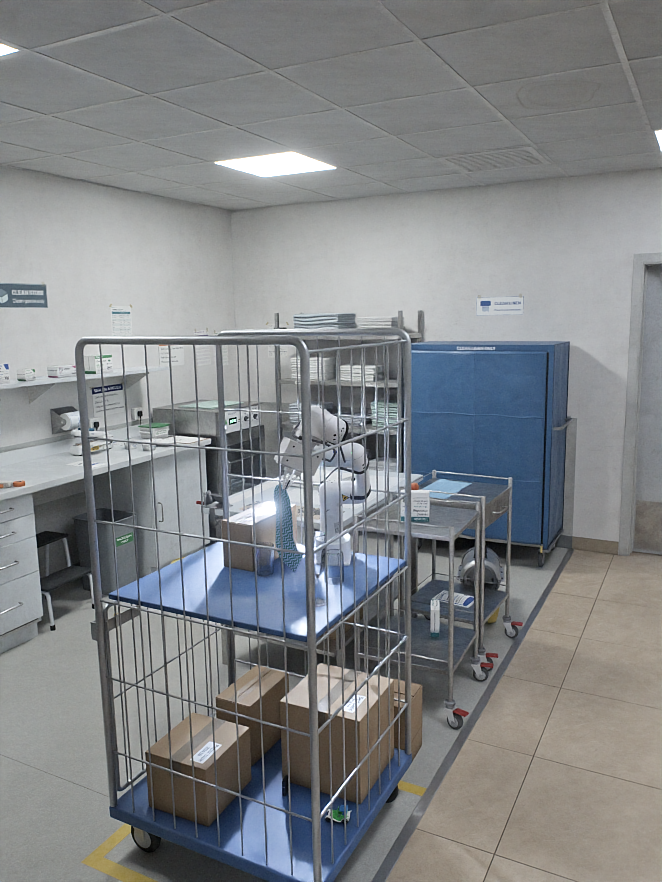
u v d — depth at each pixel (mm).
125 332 5305
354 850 2426
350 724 2341
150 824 2311
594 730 3092
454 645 3334
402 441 5475
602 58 2672
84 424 2170
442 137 3838
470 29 2369
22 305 4498
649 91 3090
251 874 2142
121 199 5190
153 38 2402
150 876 2329
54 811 2645
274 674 2770
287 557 2162
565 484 5388
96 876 2333
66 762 2936
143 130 3582
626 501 5198
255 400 6554
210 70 2725
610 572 4941
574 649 3832
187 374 5970
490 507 3579
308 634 1907
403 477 4092
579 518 5380
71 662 3789
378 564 2286
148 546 4912
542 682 3498
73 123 3417
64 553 4925
